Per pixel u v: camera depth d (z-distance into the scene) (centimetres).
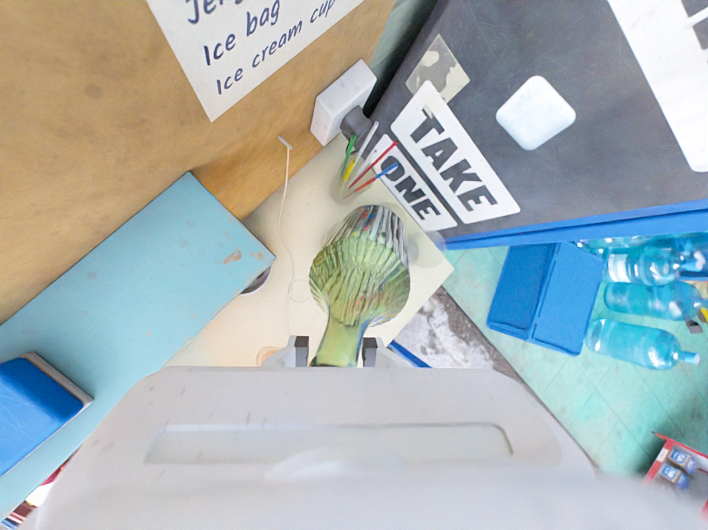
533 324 135.0
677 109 35.5
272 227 53.3
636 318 204.0
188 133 19.1
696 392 228.9
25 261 16.8
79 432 21.4
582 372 190.6
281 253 53.9
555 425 10.7
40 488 44.9
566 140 48.0
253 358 53.3
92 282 21.3
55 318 20.7
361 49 30.5
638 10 31.9
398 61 77.9
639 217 49.7
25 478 20.6
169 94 15.2
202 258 23.3
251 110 23.0
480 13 43.4
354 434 10.5
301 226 54.8
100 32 10.4
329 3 19.6
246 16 14.9
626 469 208.2
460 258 158.9
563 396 186.5
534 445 10.0
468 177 72.2
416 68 59.2
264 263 24.8
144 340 22.4
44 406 18.4
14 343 20.1
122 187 18.3
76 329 21.1
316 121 35.4
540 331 136.5
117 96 13.0
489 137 58.8
